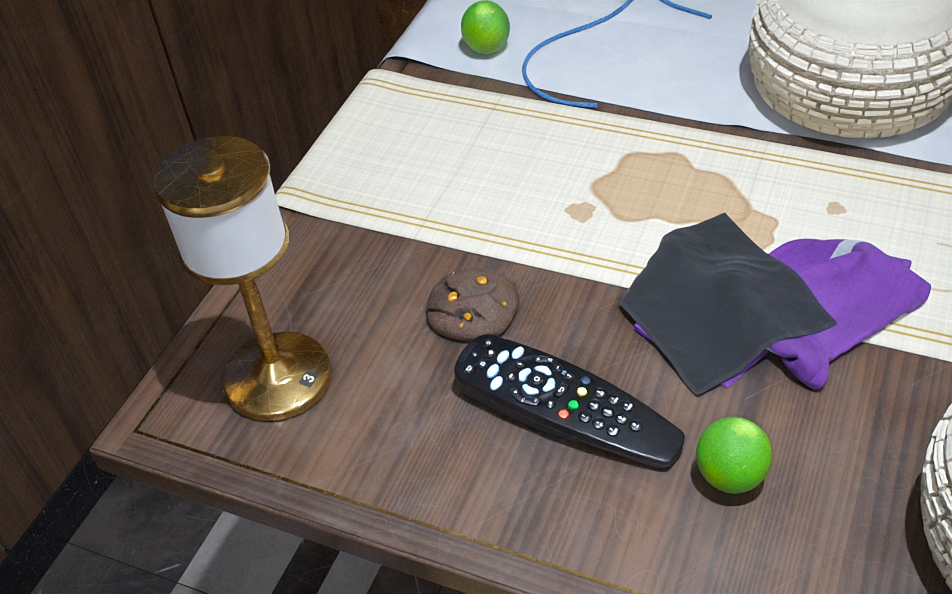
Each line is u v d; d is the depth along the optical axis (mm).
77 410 1708
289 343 988
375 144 1191
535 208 1104
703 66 1242
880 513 847
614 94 1219
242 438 939
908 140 1132
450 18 1335
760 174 1114
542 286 1033
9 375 1549
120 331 1762
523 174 1140
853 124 1101
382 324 1015
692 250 1036
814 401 922
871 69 1055
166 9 1681
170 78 1729
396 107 1232
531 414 903
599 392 911
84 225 1622
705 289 994
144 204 1743
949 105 1165
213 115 1861
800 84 1094
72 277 1625
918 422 901
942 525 757
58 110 1517
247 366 972
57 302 1607
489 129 1194
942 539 761
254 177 796
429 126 1205
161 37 1690
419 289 1042
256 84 1961
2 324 1513
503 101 1225
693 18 1306
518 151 1166
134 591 1695
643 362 963
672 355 957
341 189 1145
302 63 2092
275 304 1042
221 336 1020
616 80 1236
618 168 1136
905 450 884
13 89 1431
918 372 935
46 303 1586
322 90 2187
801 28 1077
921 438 890
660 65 1249
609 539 849
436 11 1345
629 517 860
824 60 1066
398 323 1015
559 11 1336
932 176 1093
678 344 966
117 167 1661
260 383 956
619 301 1013
